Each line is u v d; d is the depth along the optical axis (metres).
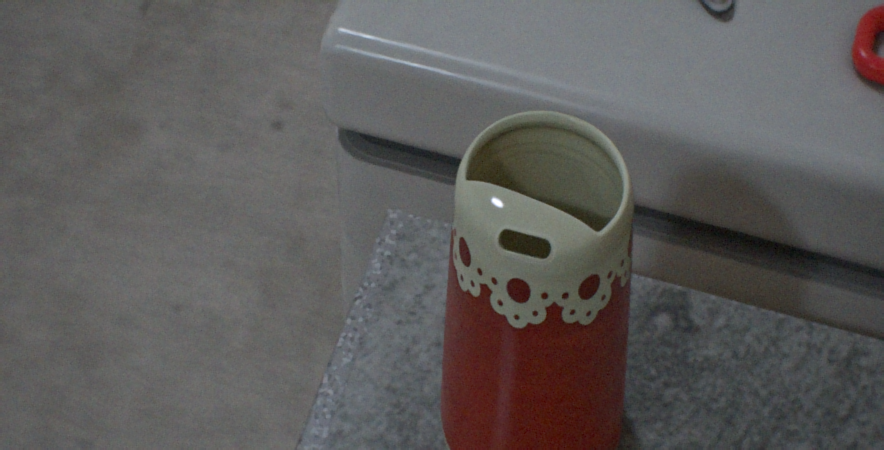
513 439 0.679
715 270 0.897
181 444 1.912
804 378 0.746
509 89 0.877
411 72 0.890
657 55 0.887
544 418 0.670
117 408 1.945
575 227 0.628
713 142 0.852
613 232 0.633
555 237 0.625
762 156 0.846
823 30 0.903
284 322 2.034
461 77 0.883
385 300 0.776
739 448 0.721
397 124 0.912
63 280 2.077
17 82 2.323
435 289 0.781
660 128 0.858
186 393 1.961
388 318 0.769
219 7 2.431
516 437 0.678
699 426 0.729
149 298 2.058
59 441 1.912
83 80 2.325
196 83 2.321
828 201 0.845
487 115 0.888
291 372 1.983
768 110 0.859
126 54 2.362
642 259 0.910
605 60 0.884
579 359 0.656
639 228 0.904
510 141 0.680
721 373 0.748
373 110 0.912
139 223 2.143
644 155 0.868
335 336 2.020
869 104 0.863
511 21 0.905
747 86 0.872
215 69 2.340
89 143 2.241
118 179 2.196
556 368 0.655
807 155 0.841
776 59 0.886
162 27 2.401
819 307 0.888
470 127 0.896
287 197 2.175
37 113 2.280
